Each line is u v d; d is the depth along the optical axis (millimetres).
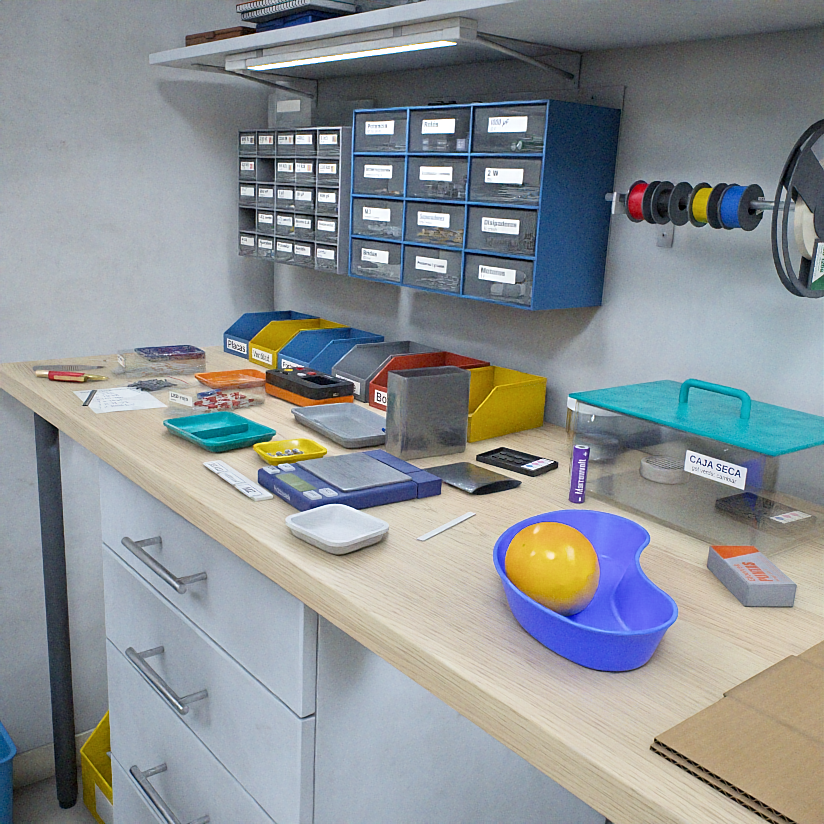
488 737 1111
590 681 643
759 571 794
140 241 1740
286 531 889
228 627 1017
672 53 1122
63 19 1564
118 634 1314
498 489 1044
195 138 1764
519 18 1010
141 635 1240
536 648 686
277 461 1074
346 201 1478
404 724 1007
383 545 867
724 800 523
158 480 1042
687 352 1158
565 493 1043
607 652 643
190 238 1804
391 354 1556
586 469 1002
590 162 1171
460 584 790
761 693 625
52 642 1680
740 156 1068
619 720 597
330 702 927
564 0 903
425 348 1536
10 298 1611
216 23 1739
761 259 1063
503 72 1348
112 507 1268
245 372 1557
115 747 1389
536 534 713
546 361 1351
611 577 815
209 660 1070
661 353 1189
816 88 988
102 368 1576
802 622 750
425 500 996
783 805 510
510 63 1335
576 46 1183
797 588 816
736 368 1106
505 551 789
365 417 1305
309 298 1844
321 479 989
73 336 1698
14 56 1528
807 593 807
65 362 1609
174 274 1799
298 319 1754
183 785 1185
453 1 991
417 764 1037
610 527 857
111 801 1663
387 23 1085
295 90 1710
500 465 1124
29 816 1749
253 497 969
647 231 1183
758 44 1034
